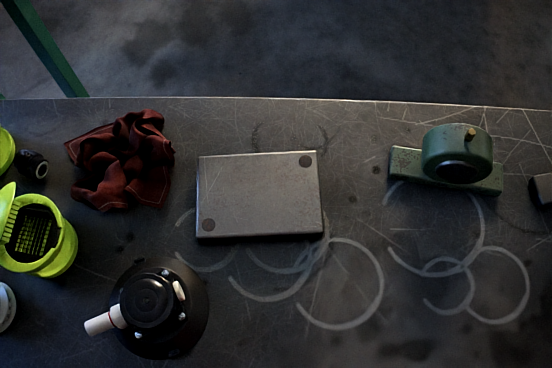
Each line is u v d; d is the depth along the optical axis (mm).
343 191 568
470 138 483
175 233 552
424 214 555
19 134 609
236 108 615
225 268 535
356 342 501
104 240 550
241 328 509
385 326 506
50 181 581
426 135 527
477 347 493
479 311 508
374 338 502
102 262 540
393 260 535
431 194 564
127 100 624
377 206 560
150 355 492
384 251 539
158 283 482
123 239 550
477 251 534
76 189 541
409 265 532
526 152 583
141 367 494
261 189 547
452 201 560
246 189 548
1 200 446
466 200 560
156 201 567
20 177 584
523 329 498
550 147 585
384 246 541
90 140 548
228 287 527
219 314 515
